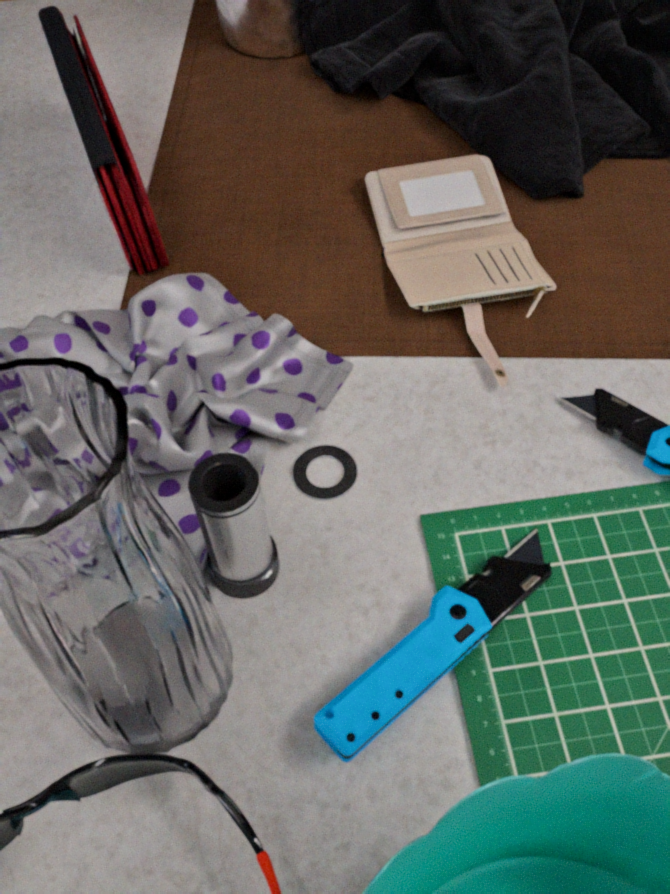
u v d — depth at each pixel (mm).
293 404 500
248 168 642
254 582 437
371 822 385
